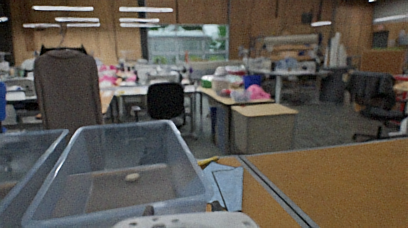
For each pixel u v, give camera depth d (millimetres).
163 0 11716
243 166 932
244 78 6341
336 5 13697
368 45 14774
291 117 2581
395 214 656
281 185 801
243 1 12555
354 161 963
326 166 926
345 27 14164
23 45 10878
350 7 13949
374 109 3679
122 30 11616
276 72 6073
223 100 3073
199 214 189
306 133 4183
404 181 814
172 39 12139
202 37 12453
